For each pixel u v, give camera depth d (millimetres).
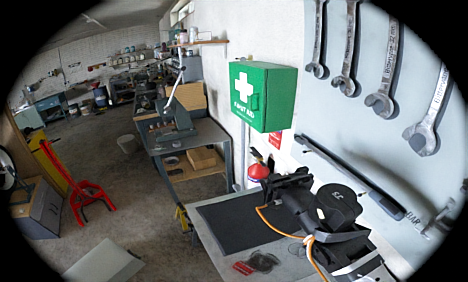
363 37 302
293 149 766
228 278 514
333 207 224
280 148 923
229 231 693
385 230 417
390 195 398
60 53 3079
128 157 2488
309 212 267
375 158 426
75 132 3302
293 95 680
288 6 461
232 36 903
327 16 343
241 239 661
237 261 578
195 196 1897
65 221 1470
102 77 4184
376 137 406
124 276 994
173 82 2724
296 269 531
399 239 365
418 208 315
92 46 3420
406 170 344
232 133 1460
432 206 276
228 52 1029
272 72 587
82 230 1414
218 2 838
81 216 1567
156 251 1328
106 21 2147
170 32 2319
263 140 1053
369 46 305
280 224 715
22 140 1155
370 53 315
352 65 380
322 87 509
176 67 1859
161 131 1493
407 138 295
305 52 497
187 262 1255
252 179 1044
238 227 711
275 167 1030
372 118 398
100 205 1731
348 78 386
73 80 3828
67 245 1214
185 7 1855
